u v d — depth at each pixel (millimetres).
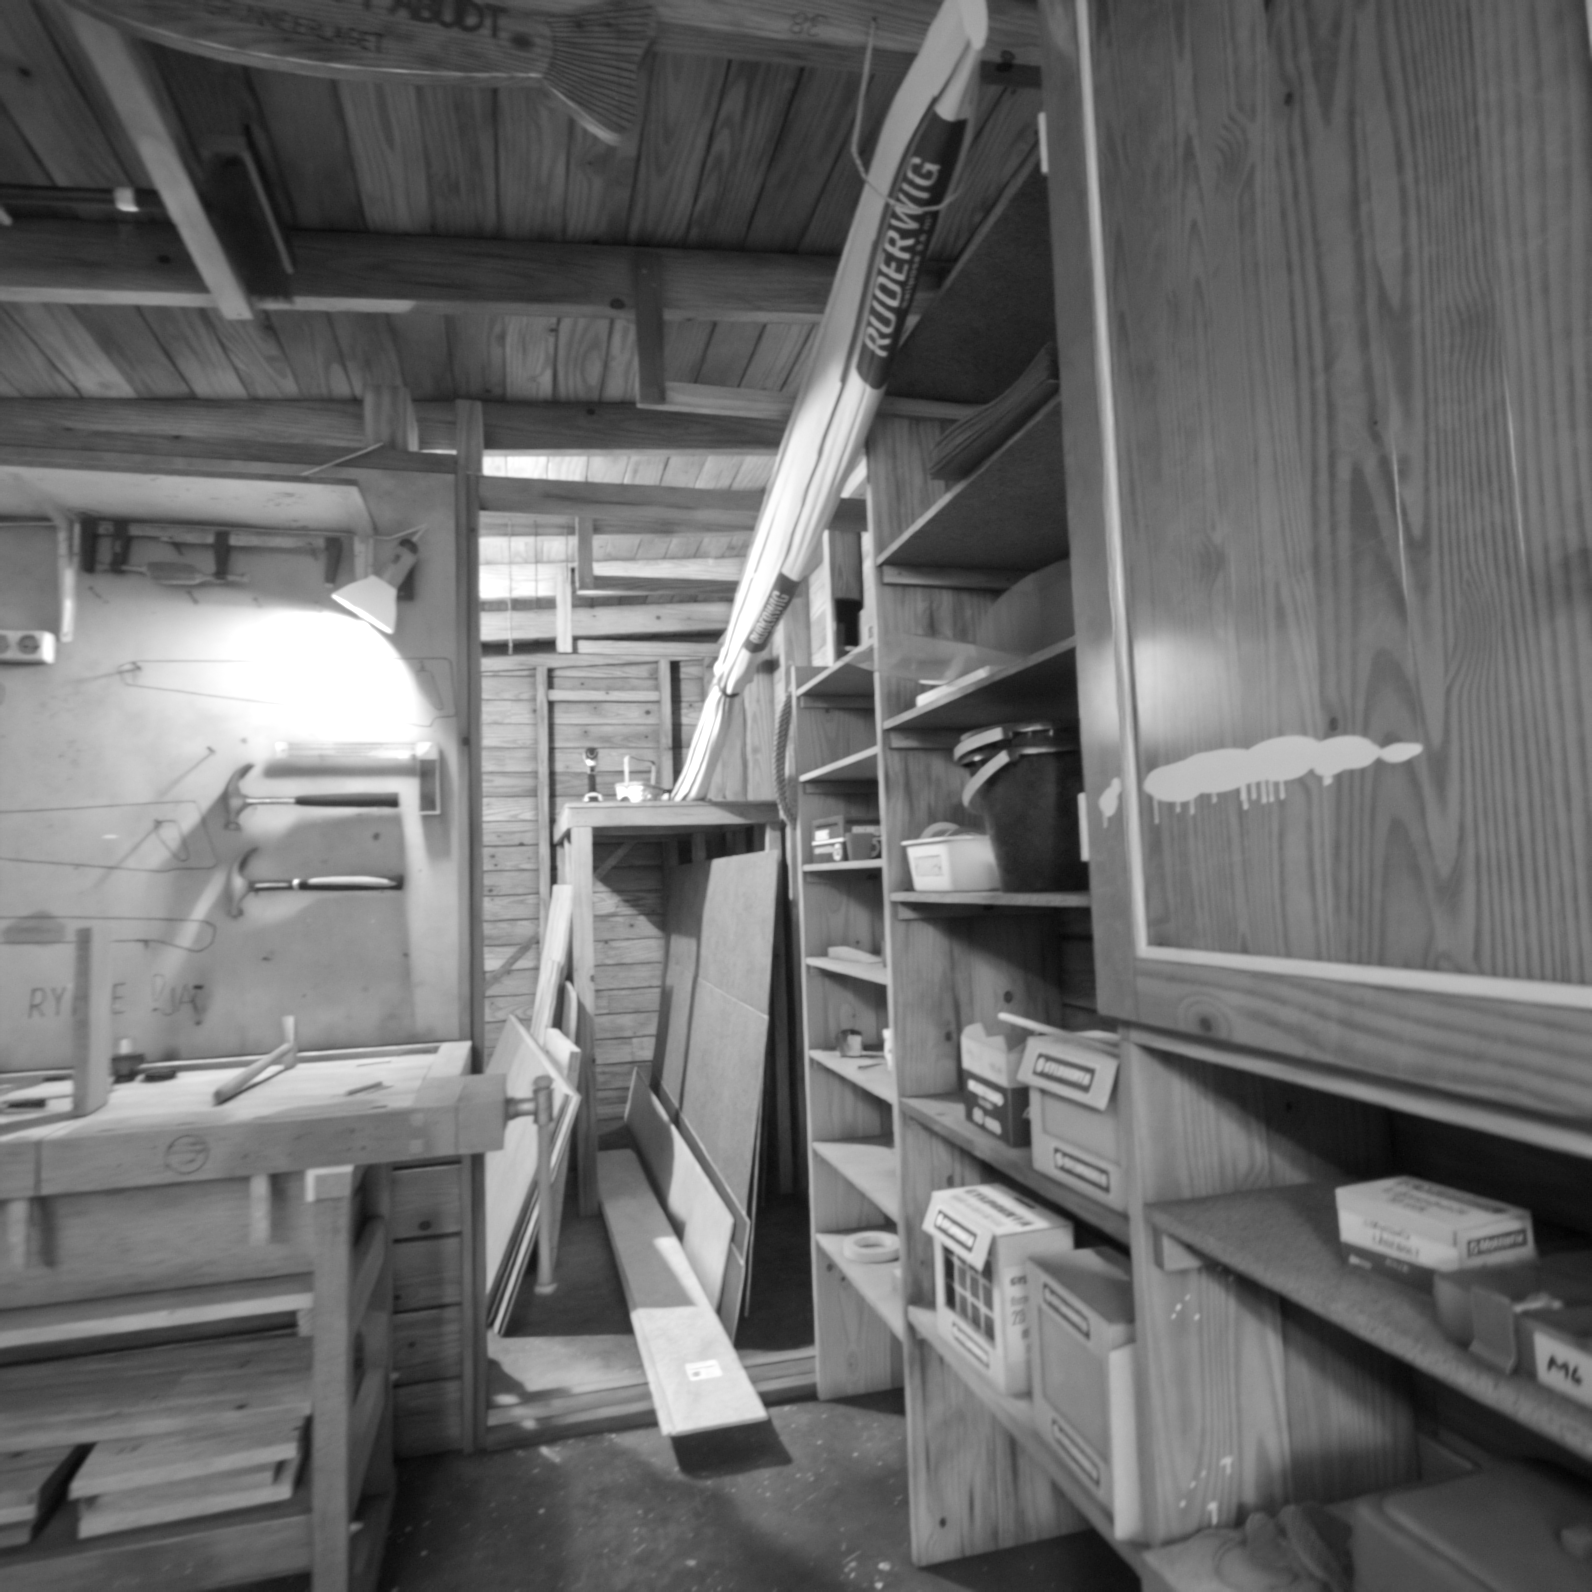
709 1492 1894
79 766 1994
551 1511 1853
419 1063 1847
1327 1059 772
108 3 1121
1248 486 861
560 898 4071
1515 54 628
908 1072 1742
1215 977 896
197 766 2046
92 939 1511
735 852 4362
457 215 1822
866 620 2090
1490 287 646
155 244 1748
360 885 2075
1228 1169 1081
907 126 1307
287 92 1506
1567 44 597
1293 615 813
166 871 2015
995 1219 1478
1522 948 630
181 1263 1474
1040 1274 1293
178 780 2035
